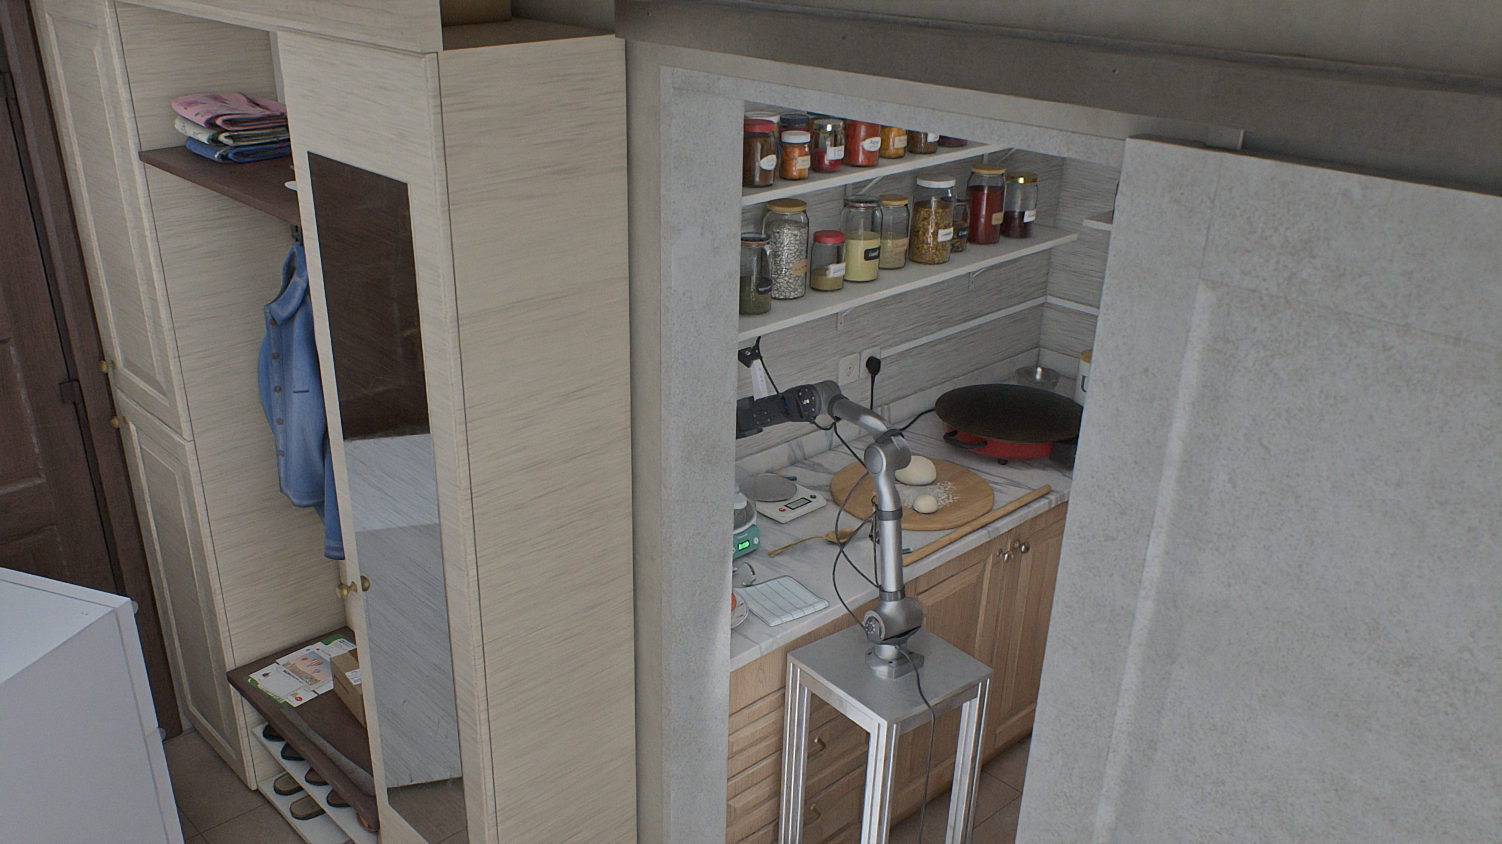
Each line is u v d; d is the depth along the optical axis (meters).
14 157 3.062
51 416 3.326
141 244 2.883
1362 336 1.248
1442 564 1.248
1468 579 1.233
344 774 2.973
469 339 1.985
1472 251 1.146
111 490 3.478
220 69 2.818
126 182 2.857
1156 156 1.343
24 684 2.715
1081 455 1.524
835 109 1.724
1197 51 1.322
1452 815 1.314
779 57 1.688
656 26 1.848
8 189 3.077
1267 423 1.340
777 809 2.981
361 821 3.057
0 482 3.303
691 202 2.059
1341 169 1.217
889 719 2.506
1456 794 1.305
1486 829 1.292
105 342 3.350
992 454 3.447
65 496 3.422
